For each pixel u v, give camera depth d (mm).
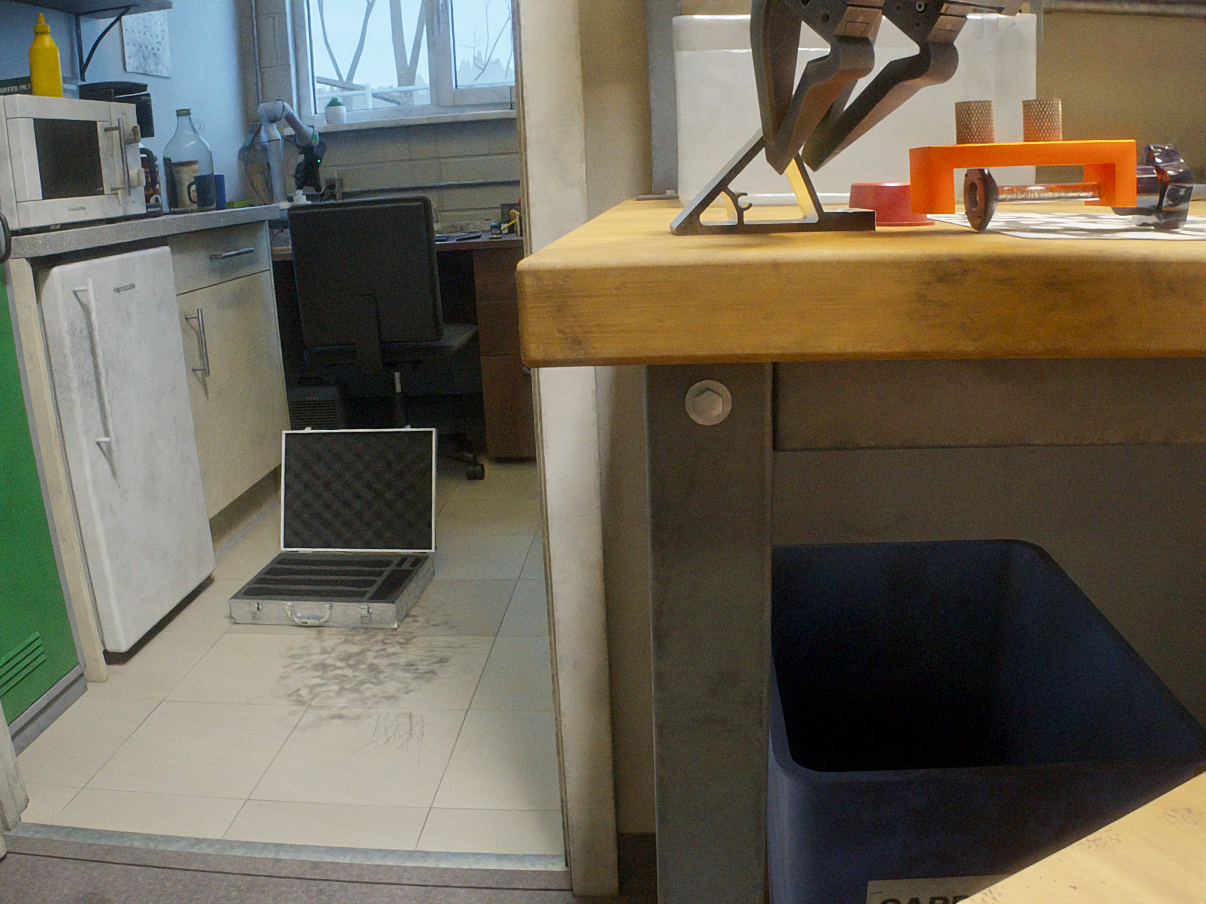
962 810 592
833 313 335
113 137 1974
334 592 2236
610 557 1182
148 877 1354
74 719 1795
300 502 2495
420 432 2460
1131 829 272
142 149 2256
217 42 3438
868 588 951
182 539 2242
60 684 1798
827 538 1156
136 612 2025
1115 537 1129
